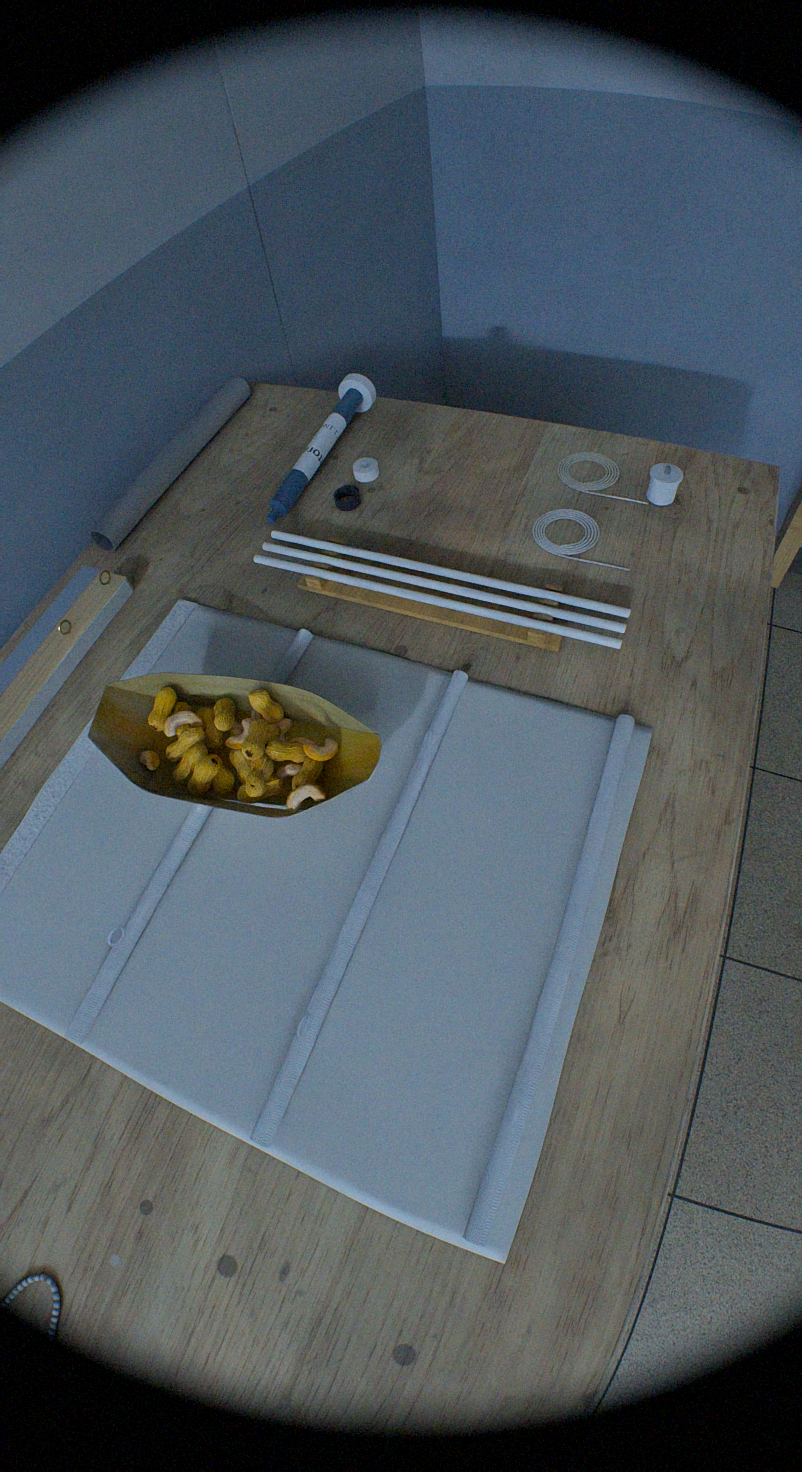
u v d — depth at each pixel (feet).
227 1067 1.292
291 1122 1.227
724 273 3.717
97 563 2.163
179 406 2.486
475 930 1.404
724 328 4.011
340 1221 1.129
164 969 1.413
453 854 1.500
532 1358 0.973
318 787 1.494
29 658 1.959
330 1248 1.105
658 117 3.089
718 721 1.627
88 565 2.163
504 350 4.781
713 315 3.969
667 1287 2.956
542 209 3.808
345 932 1.381
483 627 1.833
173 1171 1.193
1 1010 1.387
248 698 1.684
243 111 2.188
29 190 1.557
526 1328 1.004
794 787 4.401
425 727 1.691
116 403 2.180
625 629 1.732
